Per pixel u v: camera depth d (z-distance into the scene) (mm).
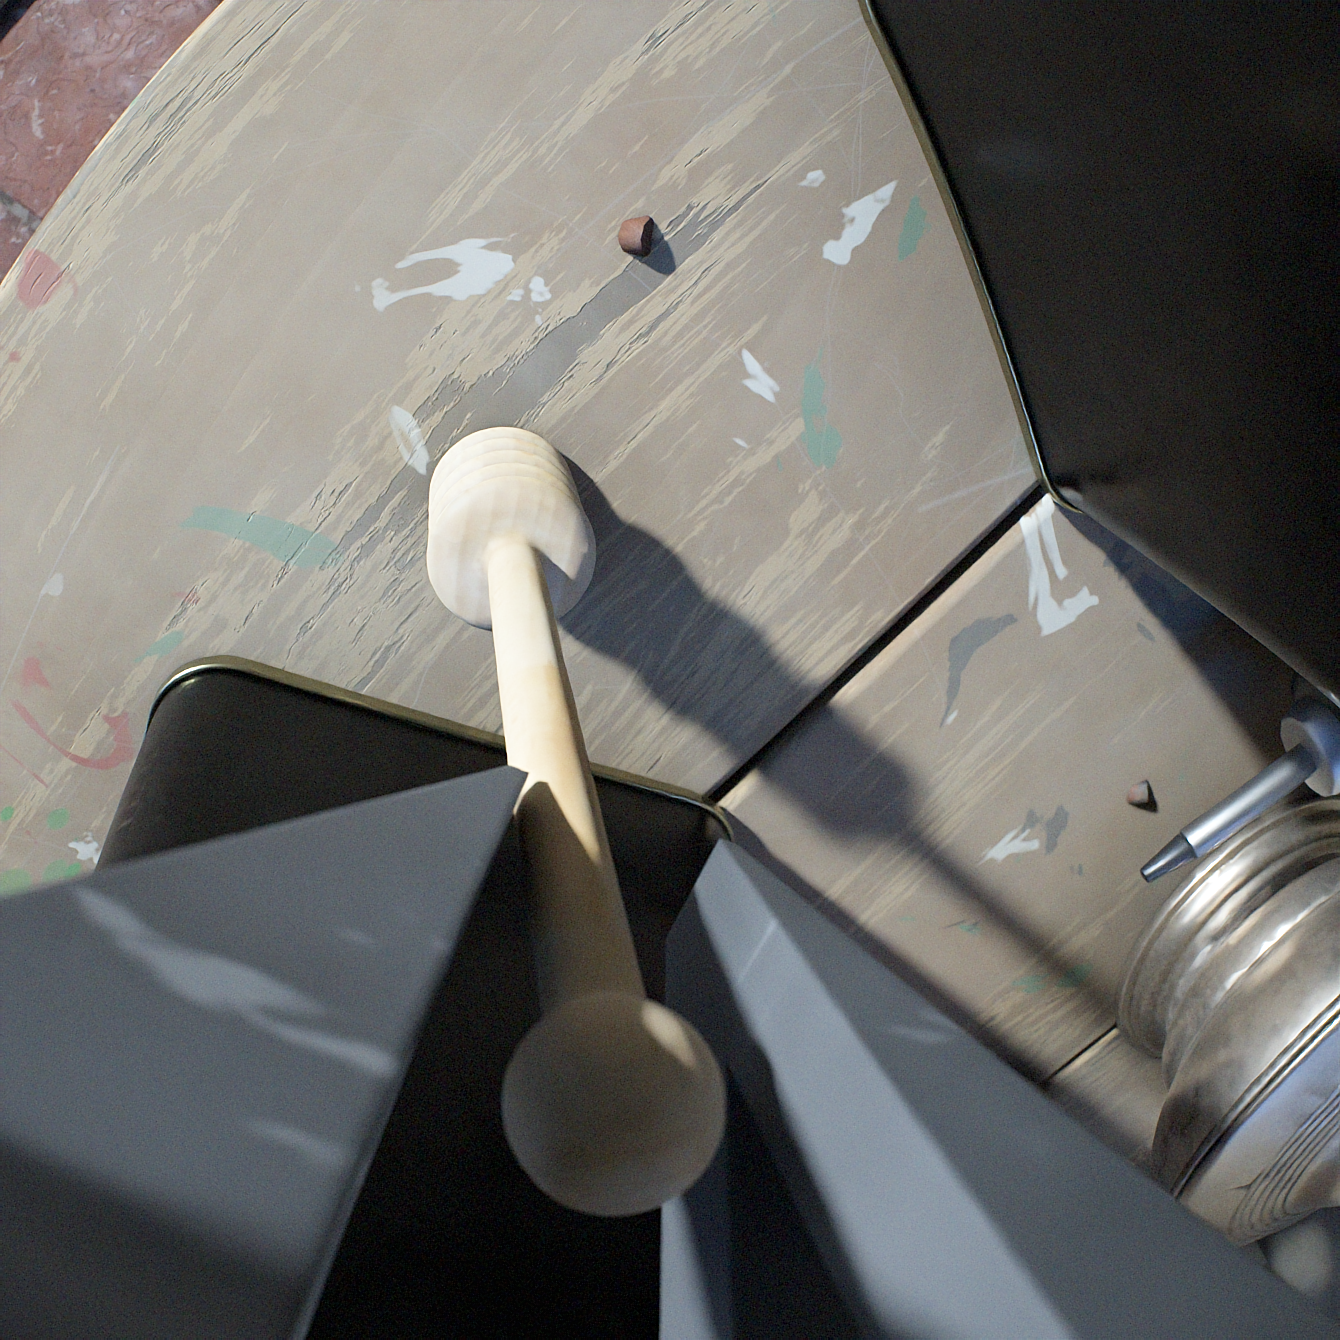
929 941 210
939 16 99
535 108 116
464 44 109
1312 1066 158
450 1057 101
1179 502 116
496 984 114
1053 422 142
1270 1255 393
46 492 126
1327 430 78
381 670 152
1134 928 225
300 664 149
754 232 130
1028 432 150
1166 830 210
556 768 77
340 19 103
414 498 140
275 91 107
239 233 116
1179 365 99
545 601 106
